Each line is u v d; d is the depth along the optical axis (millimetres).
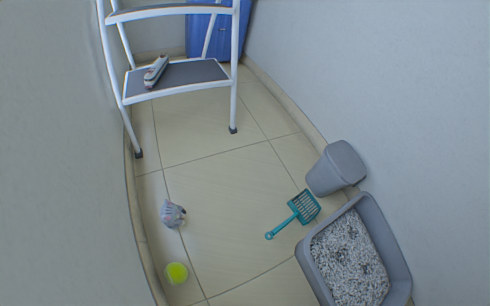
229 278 398
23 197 74
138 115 663
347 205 455
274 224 513
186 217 477
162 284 352
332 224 491
